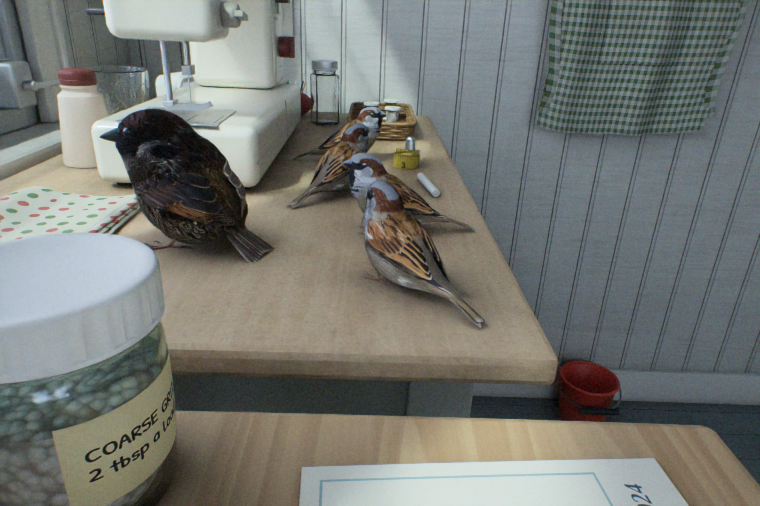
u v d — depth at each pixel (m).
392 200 0.391
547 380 0.333
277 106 0.709
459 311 0.375
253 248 0.443
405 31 1.119
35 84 0.768
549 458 0.253
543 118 1.141
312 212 0.547
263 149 0.603
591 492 0.233
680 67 1.110
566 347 1.424
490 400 1.449
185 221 0.420
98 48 1.005
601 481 0.239
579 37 1.069
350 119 0.863
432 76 1.154
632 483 0.239
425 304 0.382
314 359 0.326
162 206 0.417
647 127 1.154
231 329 0.343
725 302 1.374
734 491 0.240
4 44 0.770
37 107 0.831
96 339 0.175
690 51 1.096
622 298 1.368
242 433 0.260
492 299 0.393
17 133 0.764
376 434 0.263
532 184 1.249
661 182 1.249
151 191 0.415
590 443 0.263
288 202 0.572
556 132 1.202
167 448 0.218
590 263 1.329
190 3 0.518
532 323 0.364
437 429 0.267
